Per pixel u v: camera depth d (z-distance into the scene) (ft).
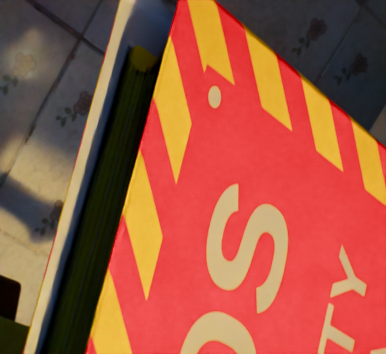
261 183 1.548
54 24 2.452
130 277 1.380
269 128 1.557
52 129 2.585
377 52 2.914
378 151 1.742
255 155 1.538
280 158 1.575
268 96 1.554
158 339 1.416
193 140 1.451
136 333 1.389
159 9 1.589
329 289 1.663
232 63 1.500
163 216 1.417
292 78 1.589
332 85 2.902
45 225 2.716
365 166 1.718
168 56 1.417
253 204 1.537
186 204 1.445
